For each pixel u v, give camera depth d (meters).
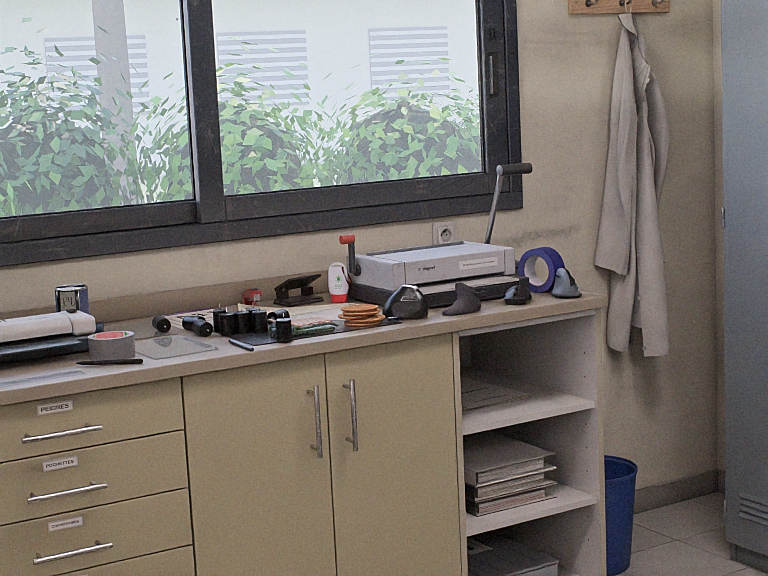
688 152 4.411
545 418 3.731
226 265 3.609
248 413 3.007
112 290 3.454
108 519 2.863
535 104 4.073
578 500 3.551
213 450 2.972
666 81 4.330
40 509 2.784
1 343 2.990
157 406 2.893
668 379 4.473
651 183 4.181
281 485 3.069
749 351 3.806
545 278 4.164
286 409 3.055
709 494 4.616
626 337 4.253
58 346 2.936
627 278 4.223
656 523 4.353
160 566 2.937
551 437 3.717
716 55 4.409
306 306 3.523
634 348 4.381
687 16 4.346
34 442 2.762
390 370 3.186
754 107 3.680
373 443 3.184
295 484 3.088
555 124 4.120
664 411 4.479
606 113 4.217
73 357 3.001
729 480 3.934
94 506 2.852
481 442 3.709
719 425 4.602
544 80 4.081
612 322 4.266
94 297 3.431
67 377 2.795
